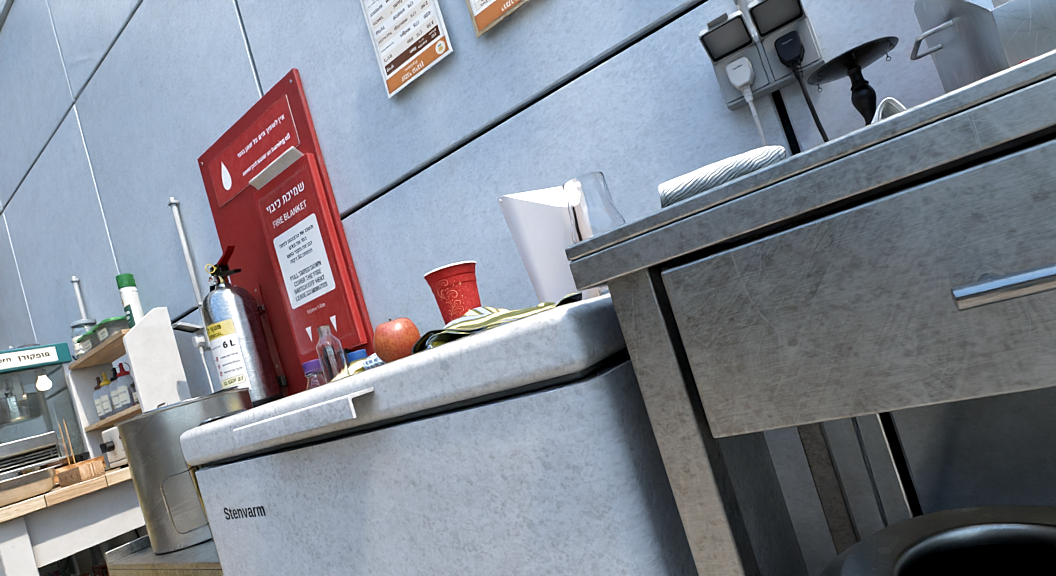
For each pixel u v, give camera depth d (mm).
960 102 269
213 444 756
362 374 571
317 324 1550
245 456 759
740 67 847
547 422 449
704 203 343
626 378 474
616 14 1016
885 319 301
